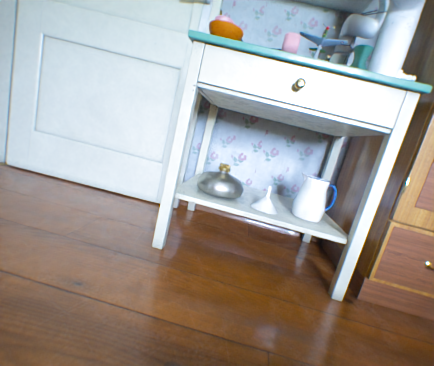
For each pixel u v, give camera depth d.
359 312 0.831
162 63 1.232
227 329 0.616
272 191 1.410
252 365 0.535
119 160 1.330
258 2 1.255
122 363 0.470
